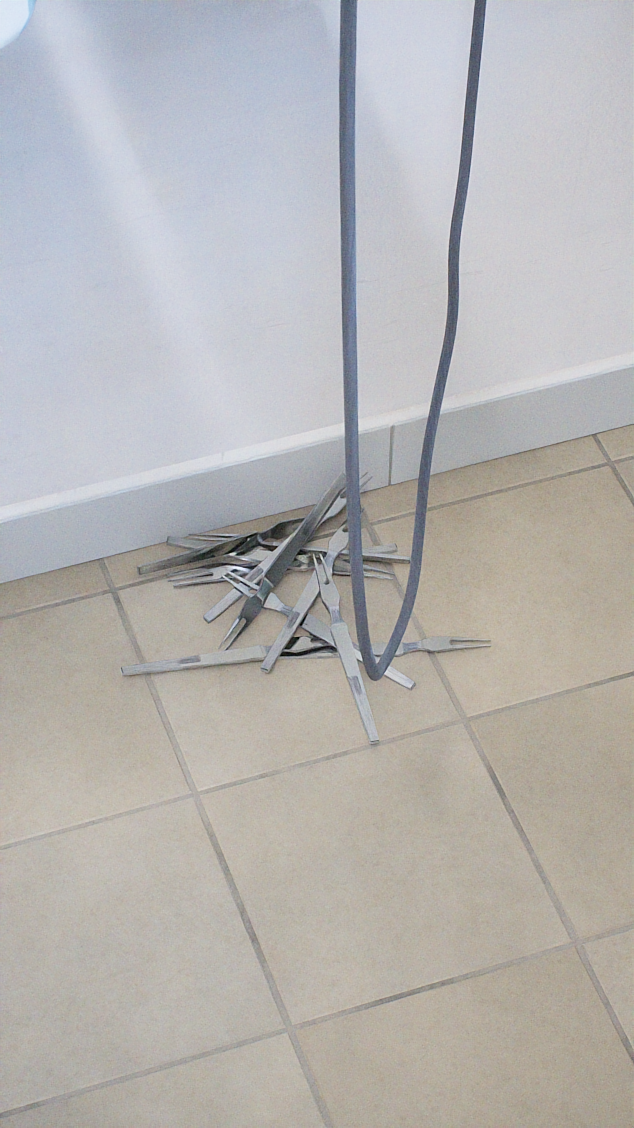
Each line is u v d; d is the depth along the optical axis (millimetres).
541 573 1973
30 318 1797
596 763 1854
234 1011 1715
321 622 1923
